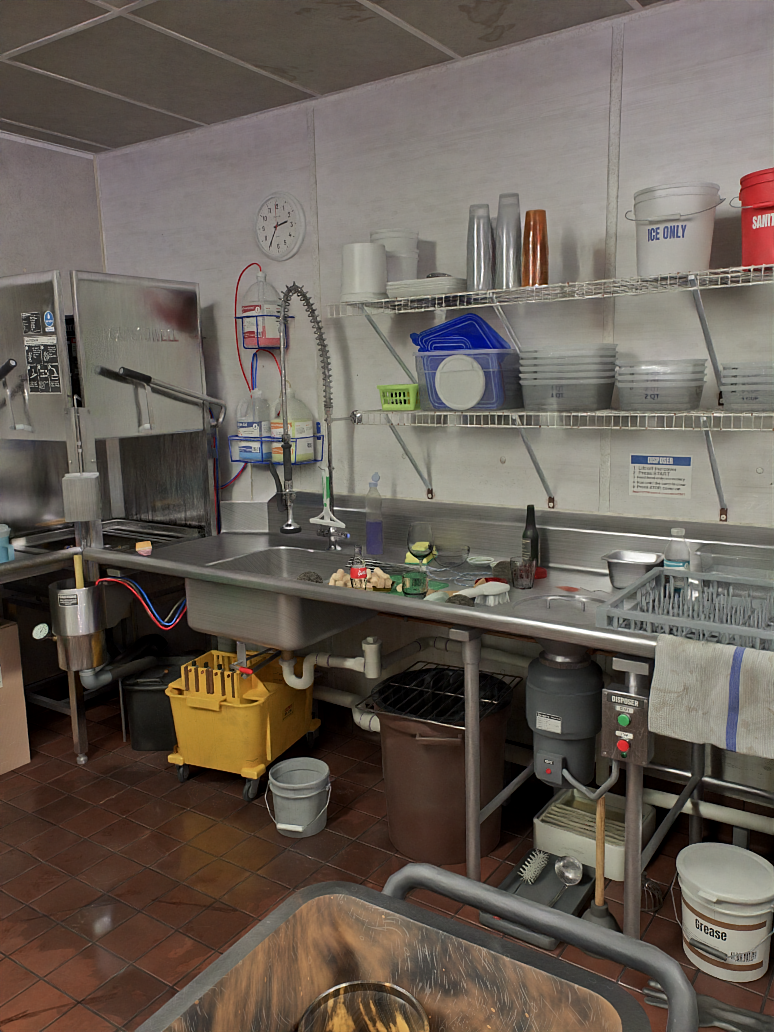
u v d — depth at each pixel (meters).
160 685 3.466
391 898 0.917
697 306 2.291
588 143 2.699
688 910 2.213
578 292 2.646
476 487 3.125
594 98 2.668
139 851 2.803
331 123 3.239
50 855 2.799
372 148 3.153
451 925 0.871
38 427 3.217
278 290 3.517
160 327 3.360
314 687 3.564
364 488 3.423
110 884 2.629
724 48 2.444
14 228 3.714
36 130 3.621
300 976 0.899
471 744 2.378
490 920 2.369
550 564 2.928
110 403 3.192
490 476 3.084
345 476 3.470
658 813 2.913
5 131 3.633
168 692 3.168
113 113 3.401
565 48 2.696
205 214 3.683
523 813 2.974
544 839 2.696
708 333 2.371
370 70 2.976
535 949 2.291
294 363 3.530
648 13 2.543
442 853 2.666
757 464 2.560
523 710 3.160
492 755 2.654
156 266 3.909
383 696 2.742
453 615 2.243
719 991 2.133
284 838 2.852
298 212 3.358
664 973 0.888
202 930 2.400
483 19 2.579
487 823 2.696
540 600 2.557
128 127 3.589
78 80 3.029
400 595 2.610
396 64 2.925
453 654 3.301
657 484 2.735
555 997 0.797
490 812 2.504
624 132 2.632
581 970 0.805
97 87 3.102
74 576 3.295
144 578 3.433
